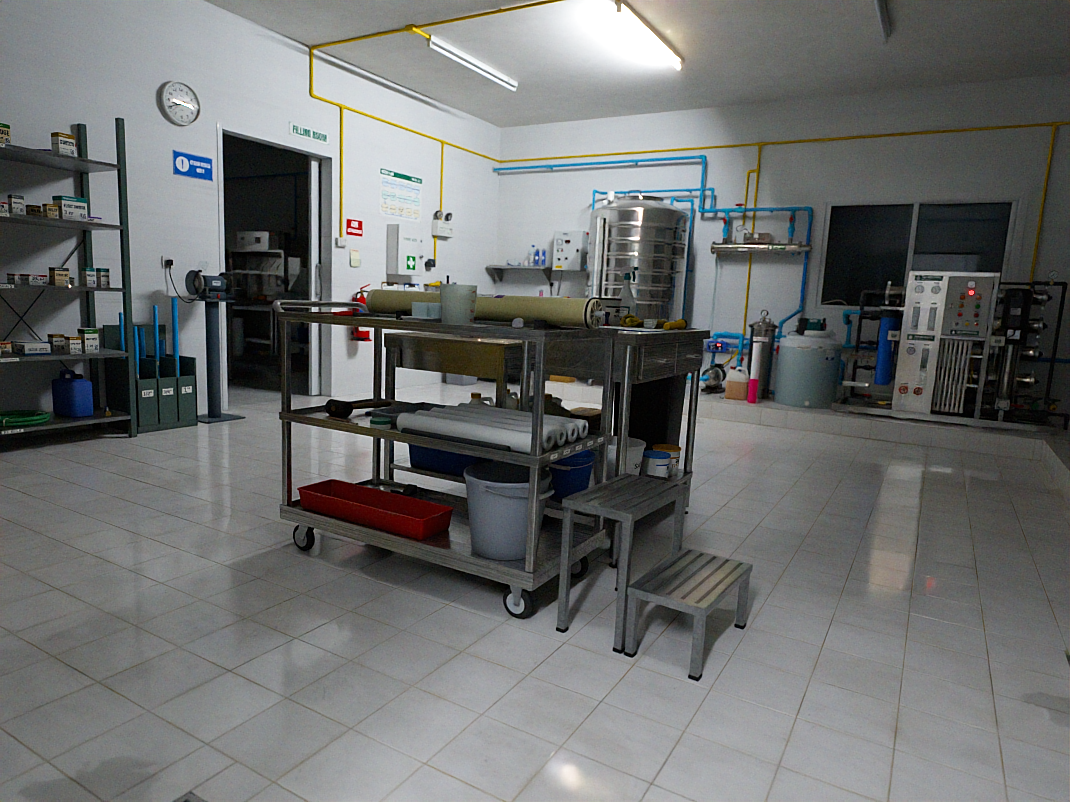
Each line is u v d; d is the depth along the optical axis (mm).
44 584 2170
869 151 6101
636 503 1942
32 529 2634
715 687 1763
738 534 2962
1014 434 4976
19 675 1672
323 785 1350
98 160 4294
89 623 1939
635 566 2548
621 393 2434
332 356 6139
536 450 1936
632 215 6211
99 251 4362
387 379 2946
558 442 2154
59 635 1867
